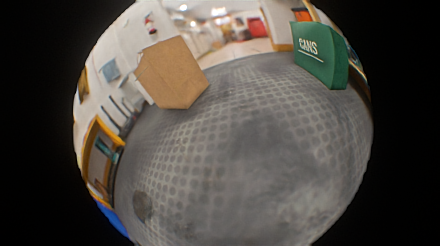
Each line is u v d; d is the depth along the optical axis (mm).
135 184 252
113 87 605
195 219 140
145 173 279
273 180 157
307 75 328
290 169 156
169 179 235
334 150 118
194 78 472
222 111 354
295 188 125
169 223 132
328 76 197
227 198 163
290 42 606
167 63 323
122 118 779
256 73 480
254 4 1731
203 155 257
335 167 94
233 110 336
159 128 455
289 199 116
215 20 3678
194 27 2784
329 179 89
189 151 283
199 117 380
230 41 4694
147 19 312
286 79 357
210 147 267
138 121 760
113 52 380
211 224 127
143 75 399
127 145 533
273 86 352
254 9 2506
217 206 156
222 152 244
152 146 375
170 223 132
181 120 417
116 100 681
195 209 160
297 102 256
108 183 300
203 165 236
